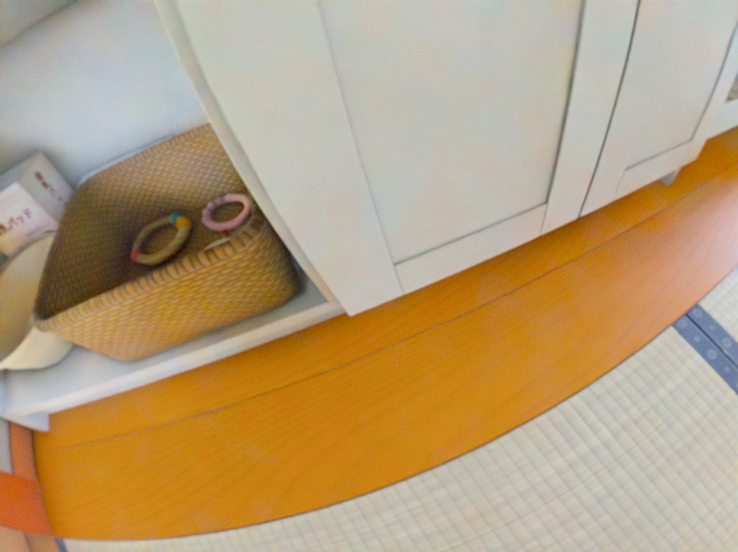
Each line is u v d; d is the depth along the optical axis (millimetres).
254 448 280
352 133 191
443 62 183
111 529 160
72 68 296
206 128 373
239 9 112
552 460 271
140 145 440
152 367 263
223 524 208
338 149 190
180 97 429
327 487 255
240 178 443
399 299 420
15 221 285
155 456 253
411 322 397
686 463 243
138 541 162
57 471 191
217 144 396
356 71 164
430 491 255
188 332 272
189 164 390
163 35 351
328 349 372
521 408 315
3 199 255
